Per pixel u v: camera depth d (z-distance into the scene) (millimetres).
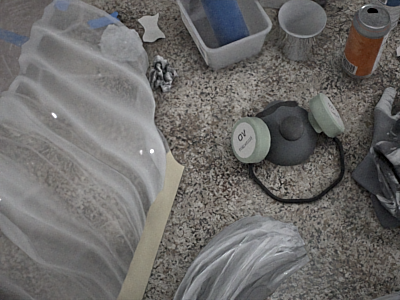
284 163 1077
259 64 1180
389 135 1007
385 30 1023
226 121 1129
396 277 988
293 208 1050
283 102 1073
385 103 1087
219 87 1161
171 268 1014
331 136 1055
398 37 1194
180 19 1236
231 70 1177
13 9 2444
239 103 1144
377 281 987
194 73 1178
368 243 1016
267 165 1087
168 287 1001
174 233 1041
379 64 1168
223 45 1127
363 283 987
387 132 1056
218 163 1093
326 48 1189
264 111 1075
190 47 1204
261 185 1062
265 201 1058
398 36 1195
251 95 1151
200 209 1057
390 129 1057
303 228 1033
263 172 1081
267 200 1058
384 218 1026
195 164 1094
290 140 1042
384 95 1106
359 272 995
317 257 1010
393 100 1103
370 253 1008
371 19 1024
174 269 1013
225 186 1073
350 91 1145
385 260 1001
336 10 1229
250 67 1178
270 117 1065
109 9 1256
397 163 963
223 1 1110
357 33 1041
